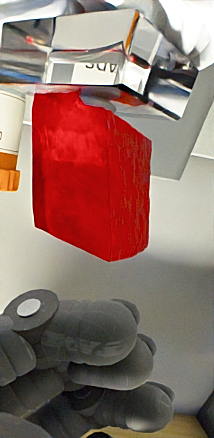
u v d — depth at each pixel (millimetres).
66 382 90
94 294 529
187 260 484
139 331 562
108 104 102
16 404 88
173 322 547
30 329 69
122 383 77
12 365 73
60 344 68
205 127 367
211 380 611
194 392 632
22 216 467
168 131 243
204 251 475
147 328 558
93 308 65
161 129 242
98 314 63
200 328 549
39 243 488
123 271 502
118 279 511
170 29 91
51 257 499
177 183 427
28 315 71
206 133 371
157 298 524
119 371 75
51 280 521
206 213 445
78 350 67
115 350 64
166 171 257
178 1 73
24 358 72
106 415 89
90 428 97
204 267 488
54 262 503
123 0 78
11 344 71
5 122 251
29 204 457
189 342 567
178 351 580
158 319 546
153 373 613
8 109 247
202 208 442
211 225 453
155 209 447
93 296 531
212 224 452
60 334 67
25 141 414
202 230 458
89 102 100
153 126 242
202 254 477
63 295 534
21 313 72
